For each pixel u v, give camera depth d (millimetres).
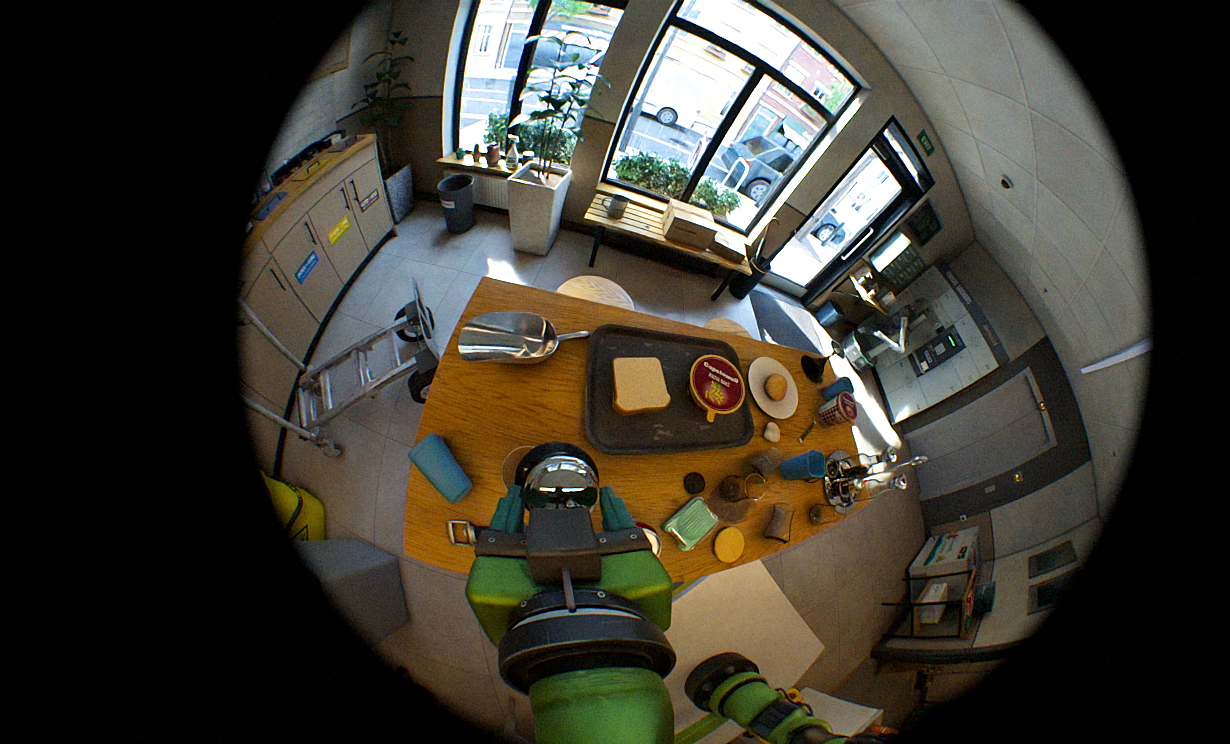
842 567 1225
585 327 521
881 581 1199
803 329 2827
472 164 1228
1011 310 1557
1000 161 628
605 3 656
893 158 1537
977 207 1441
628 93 1169
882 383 2968
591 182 1664
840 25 685
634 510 356
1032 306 1217
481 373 355
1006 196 810
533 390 393
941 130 1045
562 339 451
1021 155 396
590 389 431
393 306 866
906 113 1108
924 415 2541
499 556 63
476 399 327
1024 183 514
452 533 178
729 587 363
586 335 489
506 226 1666
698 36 945
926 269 2624
